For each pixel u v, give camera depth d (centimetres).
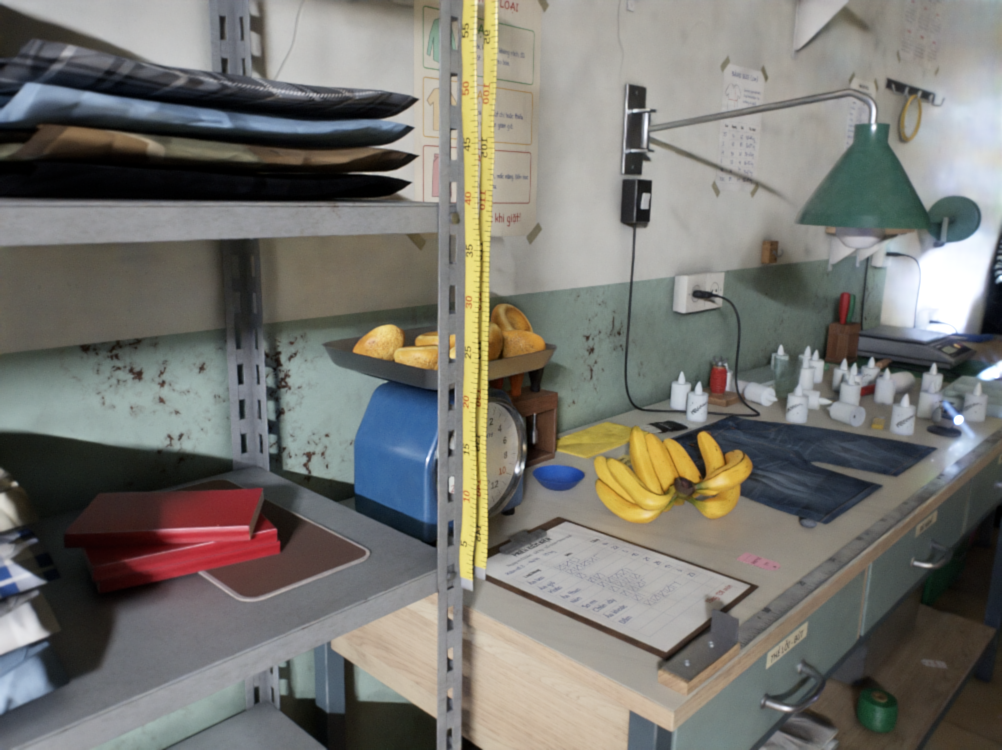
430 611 109.3
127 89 61.6
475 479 82.0
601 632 93.9
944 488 142.9
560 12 150.5
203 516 86.1
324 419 126.9
